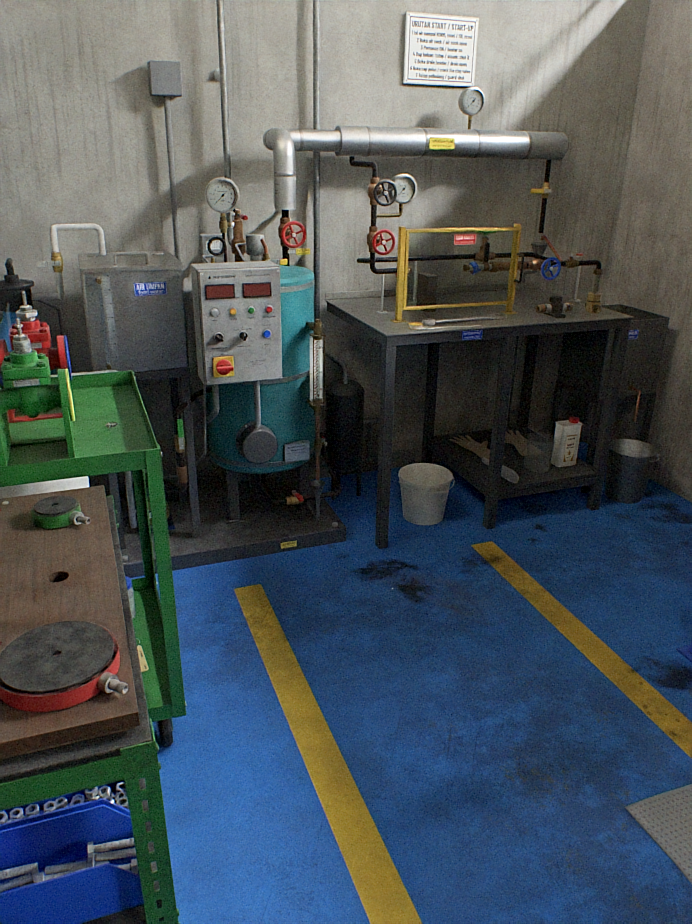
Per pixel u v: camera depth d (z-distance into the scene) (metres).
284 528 2.875
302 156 2.879
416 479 3.166
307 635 2.352
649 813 1.727
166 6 2.523
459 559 2.803
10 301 2.517
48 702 0.877
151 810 0.929
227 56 2.650
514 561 2.796
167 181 2.741
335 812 1.723
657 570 2.749
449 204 3.173
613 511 3.198
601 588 2.630
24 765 0.850
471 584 2.643
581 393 3.287
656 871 1.589
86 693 0.898
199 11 2.564
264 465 2.759
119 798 1.145
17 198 2.588
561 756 1.894
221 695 2.087
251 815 1.712
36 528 1.307
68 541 1.266
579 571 2.735
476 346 3.497
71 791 0.877
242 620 2.421
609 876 1.577
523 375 3.563
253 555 2.791
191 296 2.936
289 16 2.671
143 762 0.895
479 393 3.606
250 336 2.385
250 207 2.884
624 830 1.687
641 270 3.395
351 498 3.277
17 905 0.947
